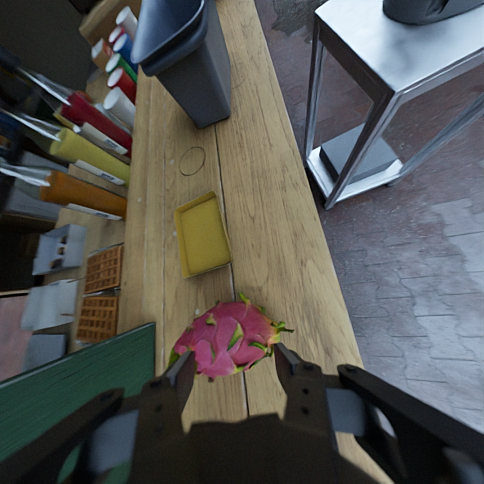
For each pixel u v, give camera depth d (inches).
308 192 8.66
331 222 41.00
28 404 5.34
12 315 100.55
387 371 31.28
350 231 38.89
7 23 45.93
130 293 12.28
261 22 68.92
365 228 37.86
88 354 7.02
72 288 18.27
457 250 31.18
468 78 36.46
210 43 8.99
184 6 10.73
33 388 5.50
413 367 30.07
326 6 17.77
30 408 5.36
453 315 29.55
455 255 31.12
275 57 61.17
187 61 8.50
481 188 31.77
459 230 31.68
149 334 9.88
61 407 5.98
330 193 34.42
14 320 97.96
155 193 13.77
